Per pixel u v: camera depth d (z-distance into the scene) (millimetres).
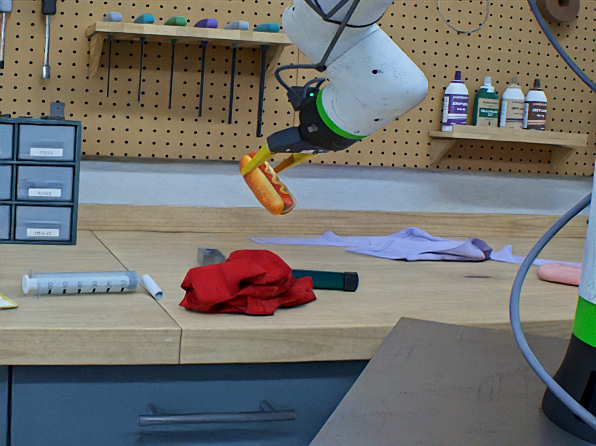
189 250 1228
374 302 897
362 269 1111
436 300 914
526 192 1539
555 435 443
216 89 1394
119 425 806
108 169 1415
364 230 1478
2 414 788
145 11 1356
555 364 593
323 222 1464
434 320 814
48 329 744
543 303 905
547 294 960
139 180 1425
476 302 906
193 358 768
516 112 1423
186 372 807
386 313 843
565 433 445
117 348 756
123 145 1387
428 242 1261
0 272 998
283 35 1277
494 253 1287
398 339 669
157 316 803
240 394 819
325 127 1079
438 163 1475
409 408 497
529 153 1500
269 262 833
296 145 1171
